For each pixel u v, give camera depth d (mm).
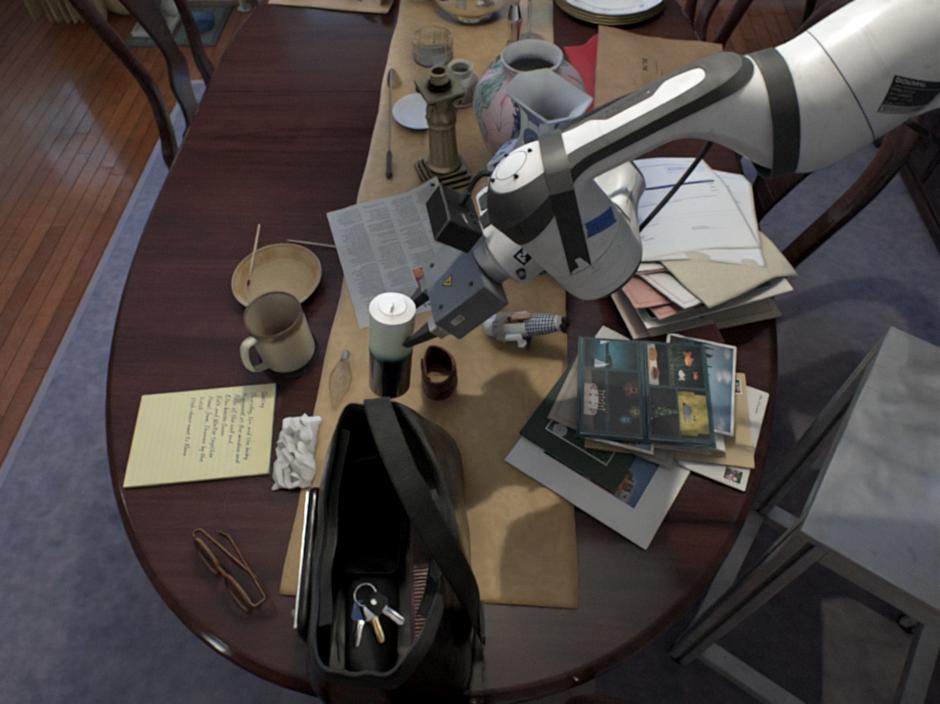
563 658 792
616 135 583
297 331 967
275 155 1338
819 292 2054
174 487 931
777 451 1752
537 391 1001
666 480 913
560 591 833
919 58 514
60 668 1496
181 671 1486
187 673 1483
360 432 889
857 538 838
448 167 1240
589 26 1579
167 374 1041
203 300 1125
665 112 566
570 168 598
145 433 975
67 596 1587
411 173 1292
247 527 895
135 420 995
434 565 691
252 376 1034
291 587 845
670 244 1057
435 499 752
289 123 1396
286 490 924
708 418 922
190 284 1146
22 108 2731
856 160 2398
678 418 924
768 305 1077
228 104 1441
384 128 1372
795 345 1944
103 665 1497
